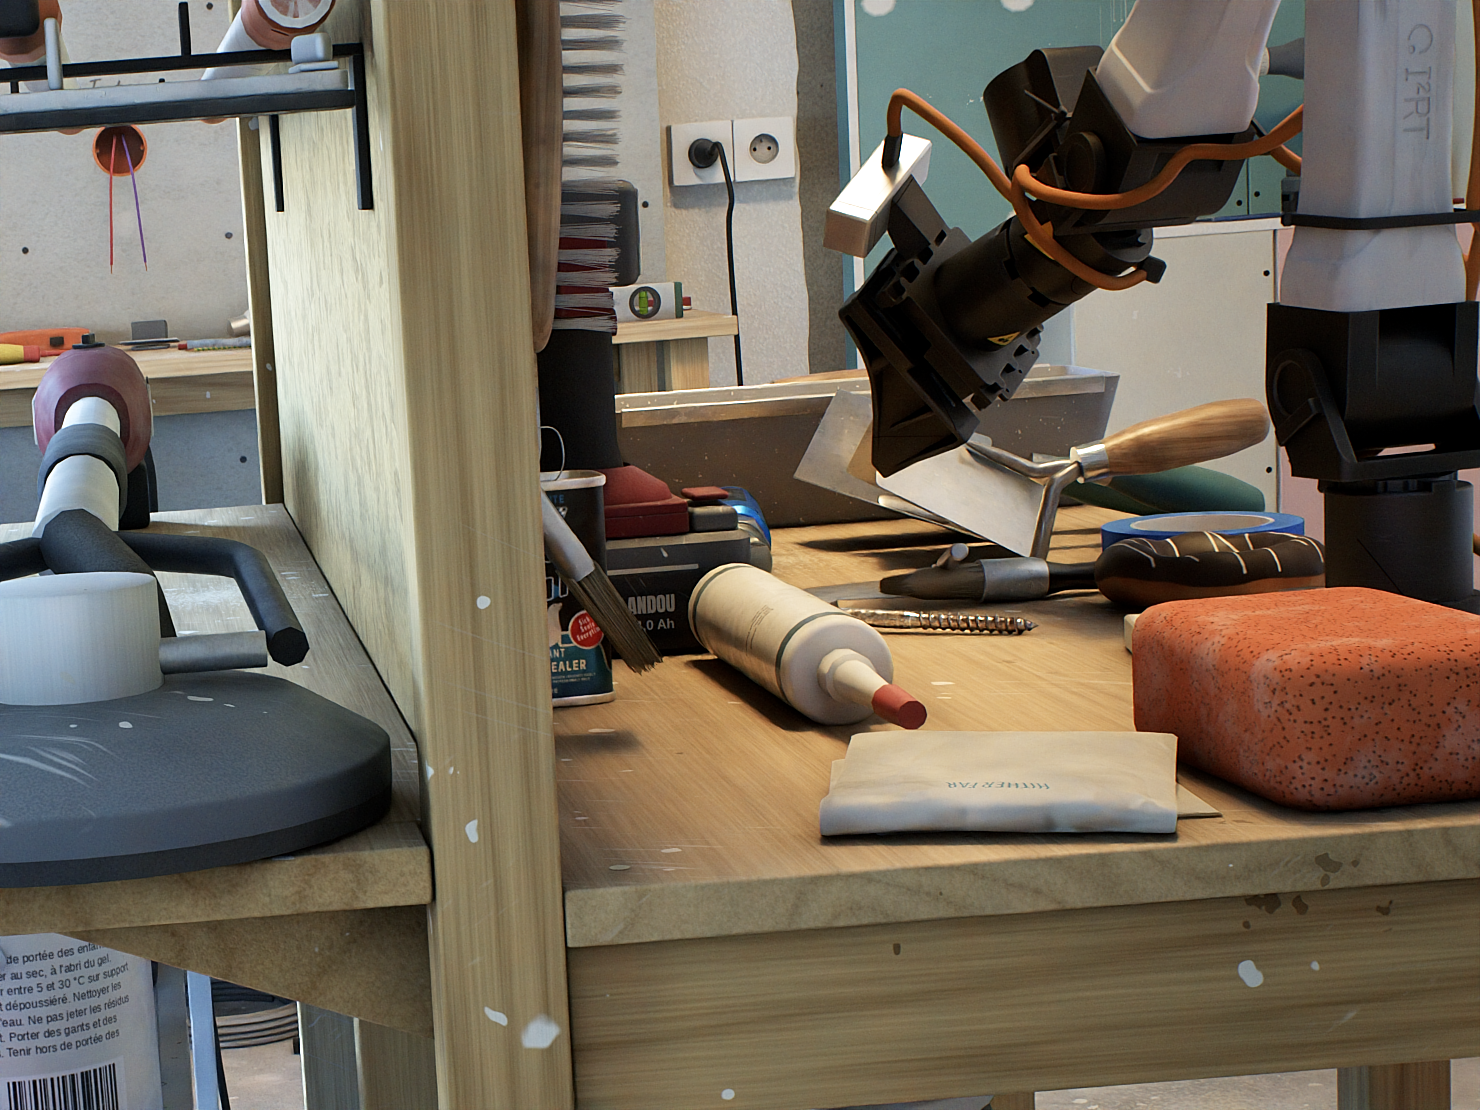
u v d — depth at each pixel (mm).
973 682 1420
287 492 2249
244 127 2268
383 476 1341
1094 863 1065
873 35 3884
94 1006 1673
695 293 3993
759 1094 1088
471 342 1029
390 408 1276
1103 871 1065
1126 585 1579
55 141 3874
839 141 3958
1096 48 1575
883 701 1237
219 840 1036
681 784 1233
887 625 1581
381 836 1080
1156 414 3692
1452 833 1067
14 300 3906
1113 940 1082
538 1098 1074
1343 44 1314
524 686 1049
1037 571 1656
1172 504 1848
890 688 1242
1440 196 1321
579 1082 1086
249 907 1059
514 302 1027
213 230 3898
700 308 3997
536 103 1099
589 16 1107
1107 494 1919
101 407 1948
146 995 1713
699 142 3895
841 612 1347
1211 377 3686
